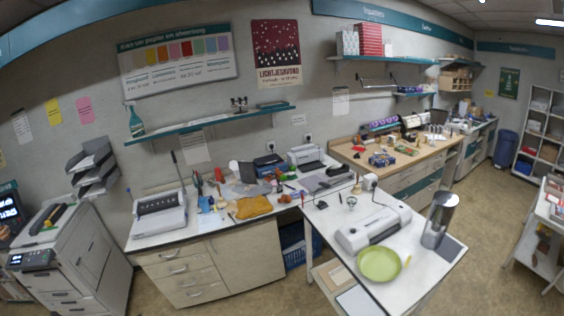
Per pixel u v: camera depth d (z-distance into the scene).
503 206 1.868
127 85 1.181
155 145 1.432
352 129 2.152
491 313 0.862
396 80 2.182
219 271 1.288
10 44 0.420
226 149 1.689
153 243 0.998
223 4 1.260
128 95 1.208
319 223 1.101
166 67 1.262
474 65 2.660
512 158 2.583
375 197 1.253
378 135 2.233
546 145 1.754
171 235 1.067
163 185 1.544
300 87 1.755
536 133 1.854
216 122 1.348
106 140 1.238
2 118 0.686
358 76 1.951
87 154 1.191
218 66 1.415
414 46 2.127
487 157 3.120
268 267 1.459
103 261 1.160
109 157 1.286
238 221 1.175
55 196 1.126
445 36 2.298
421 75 2.344
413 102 2.440
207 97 1.481
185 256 1.142
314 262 1.799
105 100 1.149
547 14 0.859
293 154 1.749
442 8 1.965
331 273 1.412
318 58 1.719
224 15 1.297
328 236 1.001
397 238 0.907
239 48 1.439
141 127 1.226
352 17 1.669
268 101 1.689
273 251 1.413
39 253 0.629
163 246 1.008
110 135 1.247
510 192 2.060
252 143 1.764
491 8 1.439
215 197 1.436
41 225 0.782
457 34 2.416
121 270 1.381
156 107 1.343
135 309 1.265
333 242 0.958
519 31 1.795
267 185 1.523
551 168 1.803
